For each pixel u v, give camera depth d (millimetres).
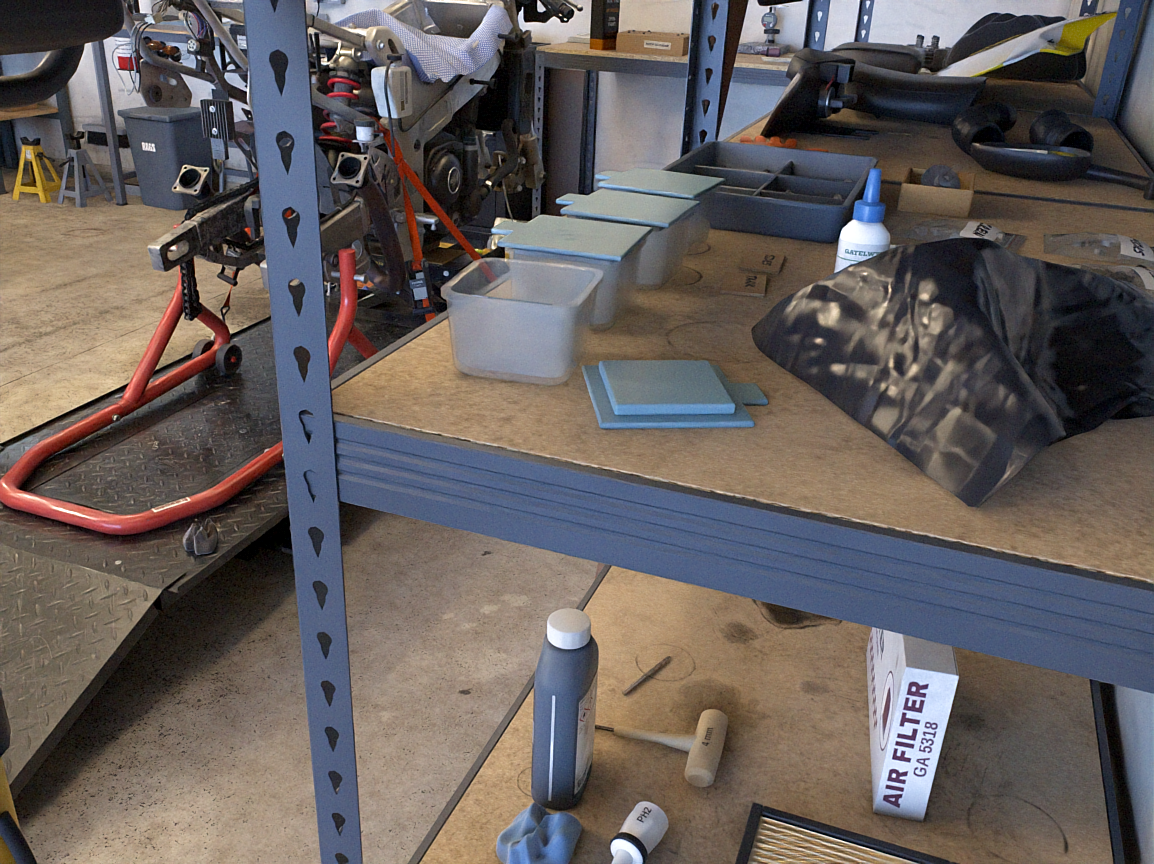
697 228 1010
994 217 1112
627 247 703
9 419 2801
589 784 972
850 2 3951
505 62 3017
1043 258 961
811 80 1549
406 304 3105
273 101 503
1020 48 1942
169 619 2016
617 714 1064
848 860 887
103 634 1659
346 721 662
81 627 1673
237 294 3863
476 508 560
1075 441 587
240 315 3650
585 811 942
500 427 571
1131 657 462
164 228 4680
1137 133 1721
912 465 549
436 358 662
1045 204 1187
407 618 2052
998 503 514
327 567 614
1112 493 529
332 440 574
